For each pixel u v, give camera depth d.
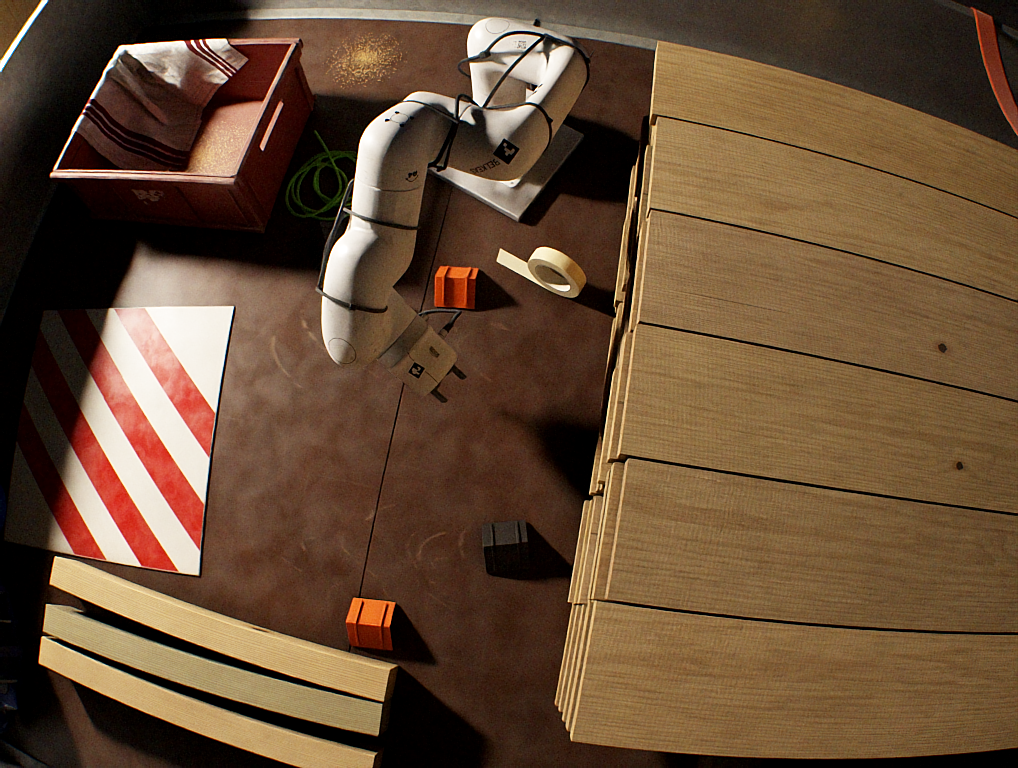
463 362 1.020
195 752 0.845
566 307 1.046
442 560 0.937
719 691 0.553
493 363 1.020
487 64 0.875
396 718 0.871
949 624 0.562
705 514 0.600
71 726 0.843
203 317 1.041
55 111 1.069
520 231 1.084
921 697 0.542
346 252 0.737
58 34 0.996
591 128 1.146
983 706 0.534
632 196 1.000
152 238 1.091
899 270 0.674
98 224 1.104
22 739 0.828
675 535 0.595
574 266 0.977
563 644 0.903
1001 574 0.574
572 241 1.079
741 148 0.716
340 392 1.007
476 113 0.750
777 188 0.701
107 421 0.990
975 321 0.657
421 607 0.918
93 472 0.965
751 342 0.649
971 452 0.613
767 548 0.590
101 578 0.852
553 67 0.812
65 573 0.851
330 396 1.005
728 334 0.650
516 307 1.046
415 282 1.059
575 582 0.818
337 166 1.125
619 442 0.635
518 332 1.034
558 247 1.076
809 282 0.667
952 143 0.732
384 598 0.921
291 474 0.971
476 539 0.945
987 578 0.574
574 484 0.968
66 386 1.007
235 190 0.962
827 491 0.605
